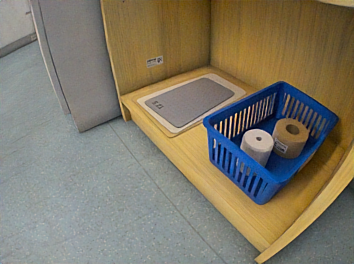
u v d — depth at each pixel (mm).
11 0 1286
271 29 469
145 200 484
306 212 206
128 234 424
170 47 613
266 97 452
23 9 1390
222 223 433
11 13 1345
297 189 368
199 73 692
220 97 573
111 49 517
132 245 406
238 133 486
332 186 164
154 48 586
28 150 611
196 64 709
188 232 424
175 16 556
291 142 389
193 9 570
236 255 377
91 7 452
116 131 655
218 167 410
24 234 402
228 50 636
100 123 683
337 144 440
